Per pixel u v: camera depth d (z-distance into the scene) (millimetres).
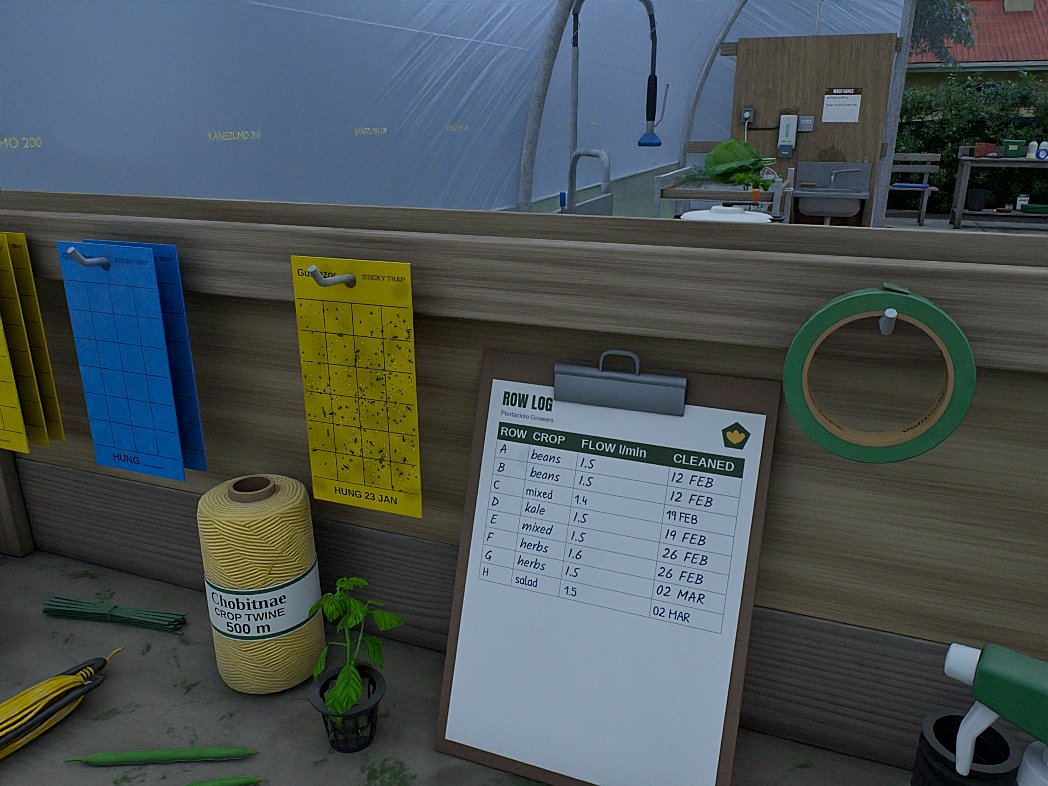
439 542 725
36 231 728
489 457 636
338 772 626
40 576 892
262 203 679
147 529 861
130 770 628
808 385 493
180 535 845
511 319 584
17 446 751
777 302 513
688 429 584
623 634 596
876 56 4821
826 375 556
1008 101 10538
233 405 762
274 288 652
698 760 575
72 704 679
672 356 591
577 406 613
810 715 642
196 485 814
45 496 906
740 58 5090
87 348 685
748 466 569
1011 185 10667
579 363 615
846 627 608
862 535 582
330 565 781
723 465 575
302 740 658
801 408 489
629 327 554
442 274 593
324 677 659
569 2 2562
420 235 593
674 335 544
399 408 606
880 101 4886
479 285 585
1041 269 462
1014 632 564
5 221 738
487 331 640
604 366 609
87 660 755
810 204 4901
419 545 733
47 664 749
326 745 653
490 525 634
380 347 595
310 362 623
